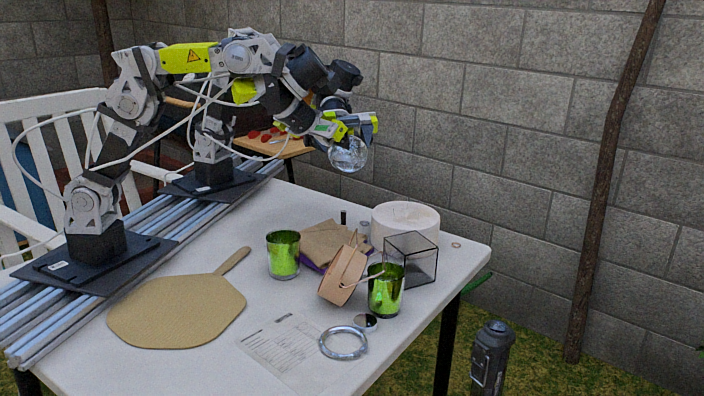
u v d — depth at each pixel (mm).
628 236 1658
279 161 1503
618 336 1774
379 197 2306
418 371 1757
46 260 907
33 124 1409
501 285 2022
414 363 1794
